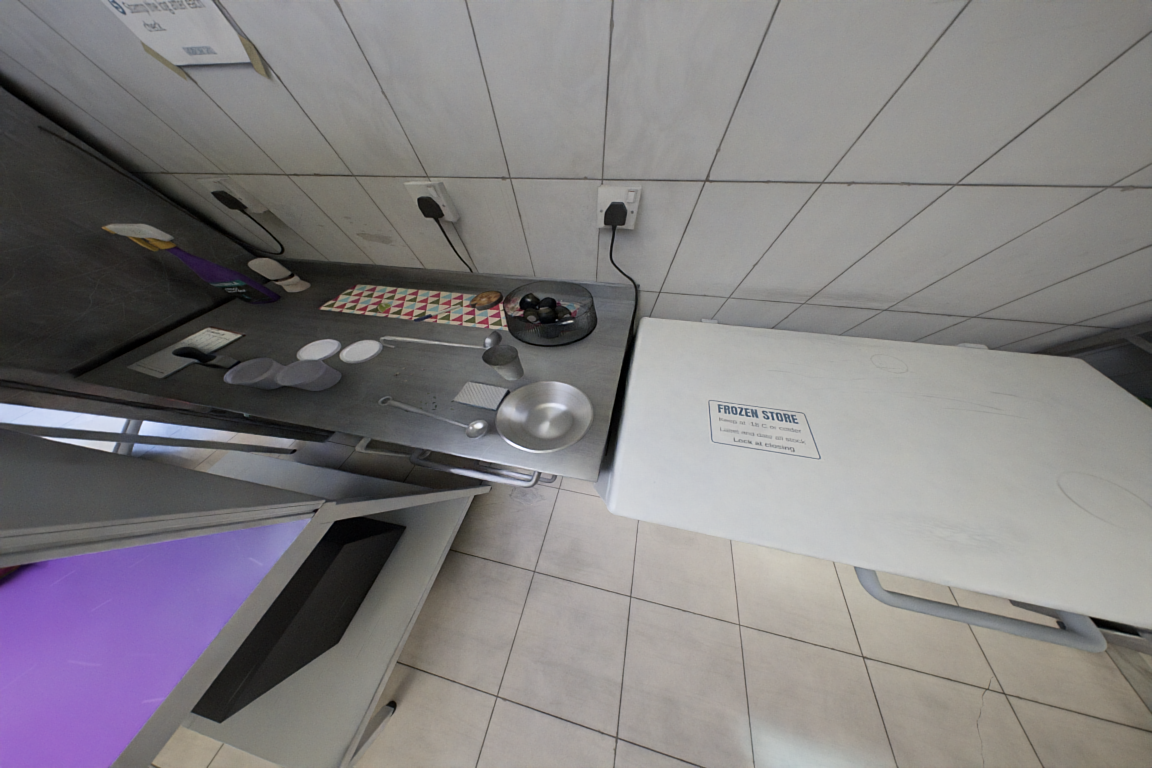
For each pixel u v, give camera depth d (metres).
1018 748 0.666
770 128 0.356
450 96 0.387
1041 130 0.315
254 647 0.525
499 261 0.692
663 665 0.778
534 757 0.678
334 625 0.660
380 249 0.733
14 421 1.451
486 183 0.500
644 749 0.681
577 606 0.871
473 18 0.313
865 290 0.571
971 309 0.567
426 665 0.792
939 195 0.392
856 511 0.362
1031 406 0.464
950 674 0.750
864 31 0.274
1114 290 0.475
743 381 0.521
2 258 0.495
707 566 0.931
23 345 0.531
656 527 1.017
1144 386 0.693
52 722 0.260
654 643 0.808
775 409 0.475
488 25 0.316
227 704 0.477
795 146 0.369
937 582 0.315
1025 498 0.367
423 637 0.832
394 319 0.690
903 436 0.434
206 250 0.726
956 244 0.451
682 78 0.328
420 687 0.763
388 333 0.651
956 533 0.342
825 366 0.541
